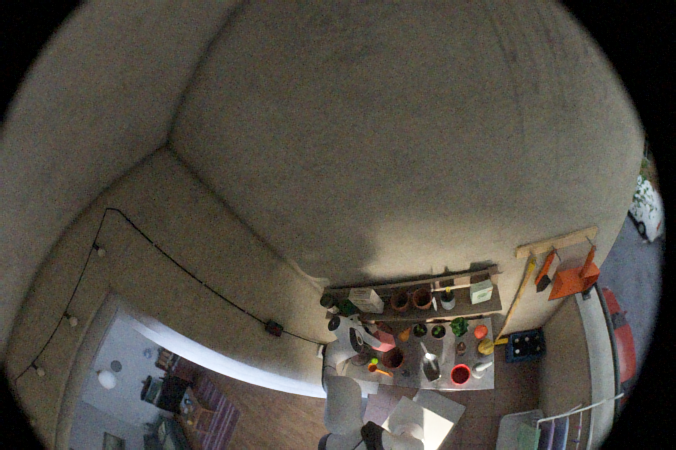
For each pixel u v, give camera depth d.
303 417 1.710
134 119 0.291
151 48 0.147
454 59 0.202
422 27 0.176
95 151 0.227
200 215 0.690
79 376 0.205
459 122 0.301
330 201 0.612
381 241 0.682
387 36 0.215
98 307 0.345
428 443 0.527
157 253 0.528
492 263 0.564
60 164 0.131
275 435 1.652
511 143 0.269
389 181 0.489
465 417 0.885
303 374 0.924
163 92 0.307
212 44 0.269
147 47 0.137
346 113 0.381
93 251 0.335
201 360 0.712
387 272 0.818
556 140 0.187
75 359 0.218
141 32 0.094
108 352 2.167
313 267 0.974
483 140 0.303
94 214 0.344
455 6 0.109
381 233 0.651
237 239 0.815
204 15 0.160
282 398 2.054
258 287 0.852
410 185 0.475
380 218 0.601
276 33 0.249
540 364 0.678
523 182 0.315
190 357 0.676
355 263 0.837
